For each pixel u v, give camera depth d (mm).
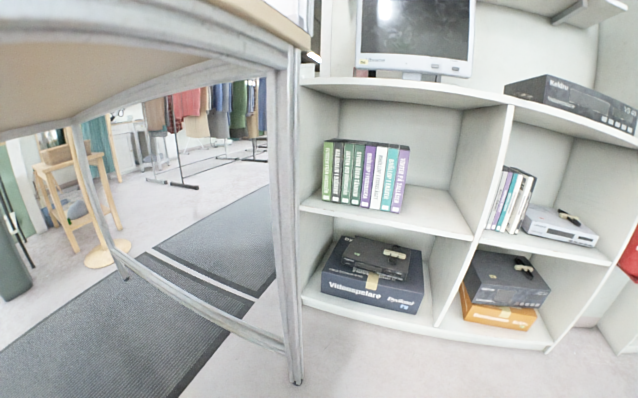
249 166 3272
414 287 749
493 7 544
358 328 806
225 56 171
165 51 201
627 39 247
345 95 788
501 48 606
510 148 738
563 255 443
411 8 466
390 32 518
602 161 441
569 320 496
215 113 2490
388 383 591
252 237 1404
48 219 1268
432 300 819
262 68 231
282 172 302
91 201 714
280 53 228
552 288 642
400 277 770
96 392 413
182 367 588
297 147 307
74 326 600
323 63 896
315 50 7567
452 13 431
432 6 442
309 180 755
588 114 328
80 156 631
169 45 119
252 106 2846
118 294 827
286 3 240
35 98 197
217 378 582
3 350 347
